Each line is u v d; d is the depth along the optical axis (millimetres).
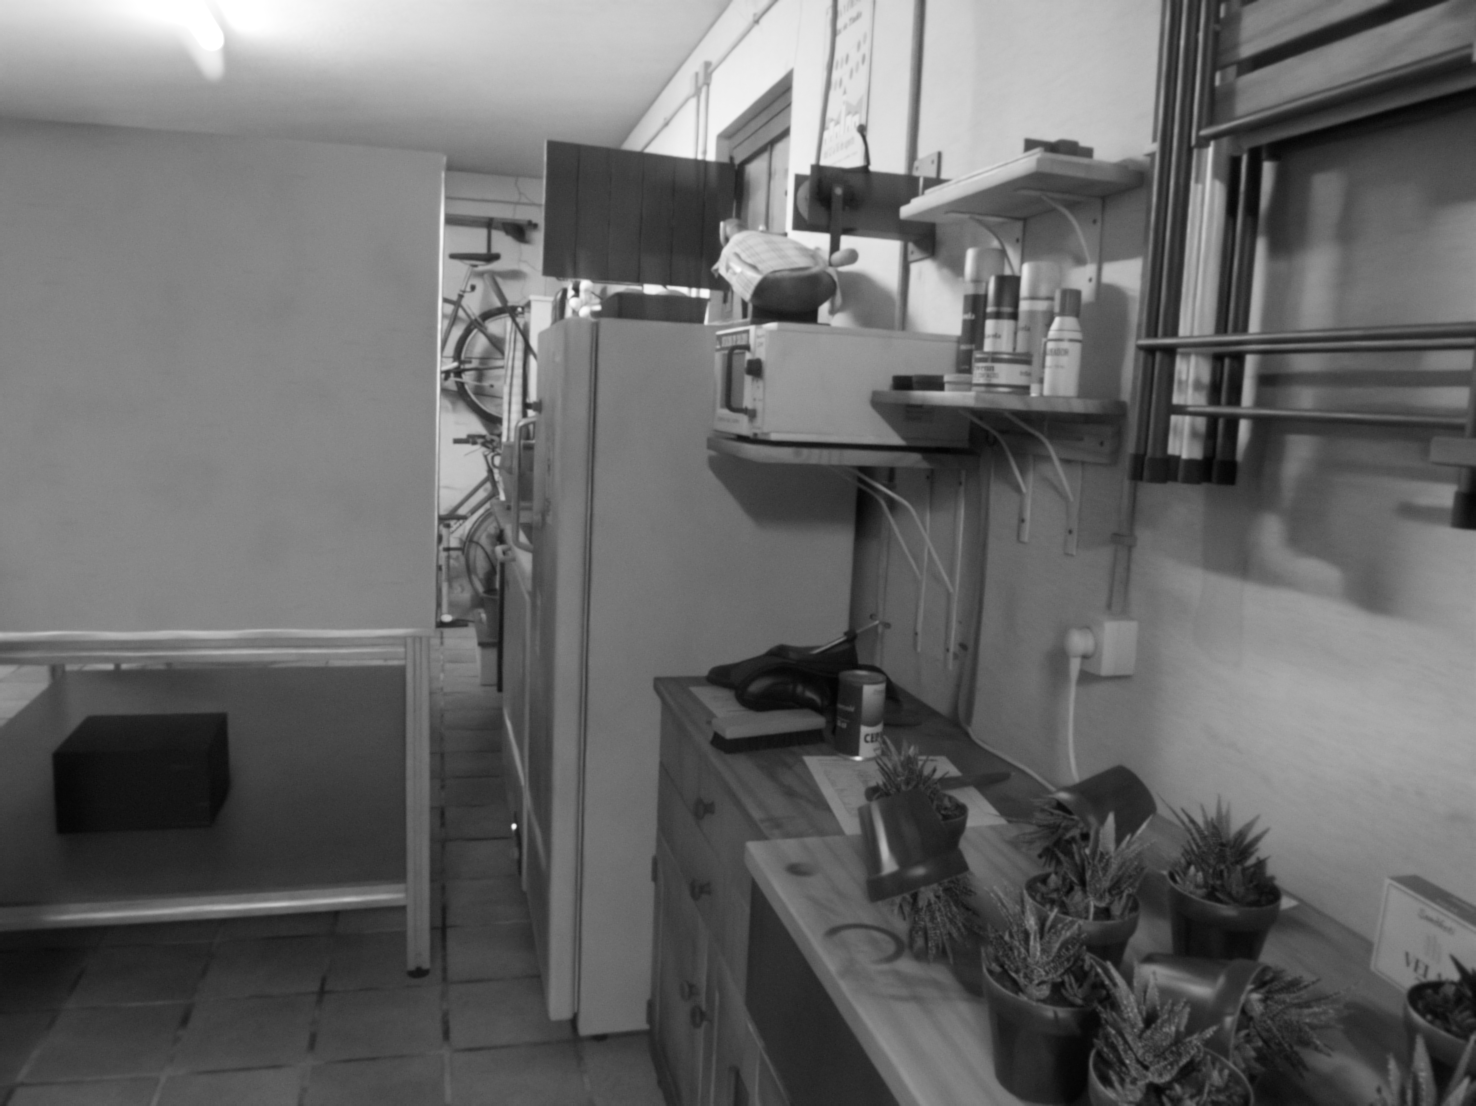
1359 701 984
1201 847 857
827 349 1578
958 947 904
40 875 2210
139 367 2008
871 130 2152
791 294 2014
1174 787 1240
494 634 4737
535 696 2391
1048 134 1515
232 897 2214
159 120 4976
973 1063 740
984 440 1695
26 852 2312
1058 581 1486
